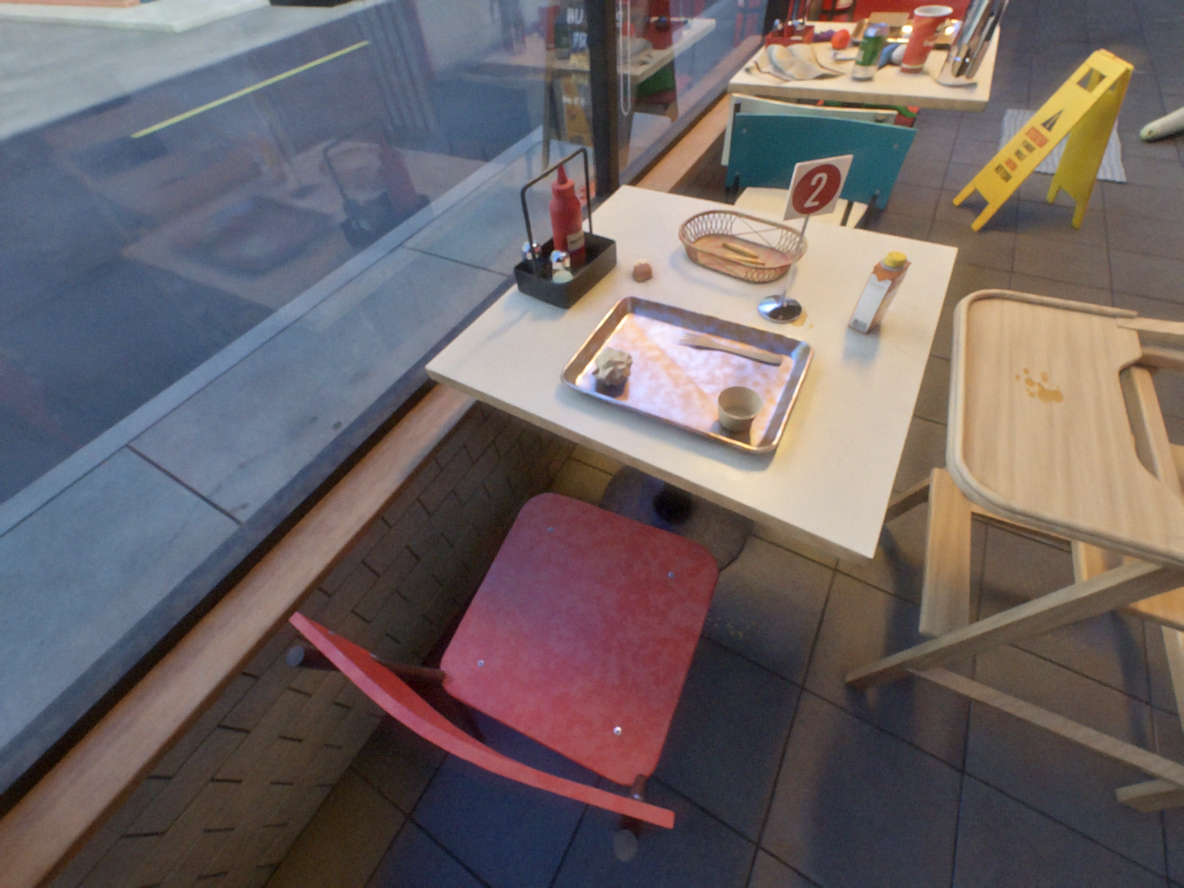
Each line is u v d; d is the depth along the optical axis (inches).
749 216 35.65
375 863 38.46
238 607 28.76
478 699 28.90
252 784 32.54
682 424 25.02
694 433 25.81
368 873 38.12
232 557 29.73
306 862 38.87
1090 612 25.44
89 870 24.46
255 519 31.33
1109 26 142.42
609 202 42.31
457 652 30.68
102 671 26.06
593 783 40.47
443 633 49.10
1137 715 40.18
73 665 50.46
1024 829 36.46
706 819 38.42
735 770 40.21
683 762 40.85
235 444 68.03
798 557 51.00
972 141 105.30
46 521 62.45
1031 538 50.17
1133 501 21.44
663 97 105.37
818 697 43.06
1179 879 34.17
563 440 57.99
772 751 40.79
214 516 60.69
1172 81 115.44
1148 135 97.46
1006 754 39.32
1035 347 27.59
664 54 96.96
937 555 37.31
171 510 61.84
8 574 57.99
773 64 59.54
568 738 27.26
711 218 39.21
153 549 58.44
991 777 38.51
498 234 97.87
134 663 26.18
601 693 28.53
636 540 34.40
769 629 46.81
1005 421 24.64
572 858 37.64
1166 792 33.20
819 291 32.29
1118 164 93.37
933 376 64.83
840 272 33.37
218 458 66.66
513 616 31.79
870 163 43.73
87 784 23.71
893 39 61.92
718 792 39.40
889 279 26.33
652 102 107.96
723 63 151.39
